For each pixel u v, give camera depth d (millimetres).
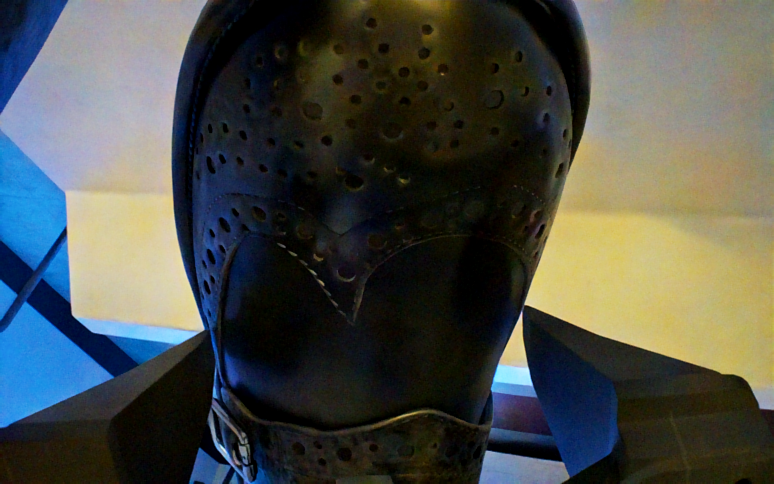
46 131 727
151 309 758
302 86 221
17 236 3284
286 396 274
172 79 624
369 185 231
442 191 232
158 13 570
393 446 266
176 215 289
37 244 3291
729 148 528
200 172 254
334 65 217
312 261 247
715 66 480
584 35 240
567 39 238
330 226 239
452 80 218
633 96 517
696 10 452
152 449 237
